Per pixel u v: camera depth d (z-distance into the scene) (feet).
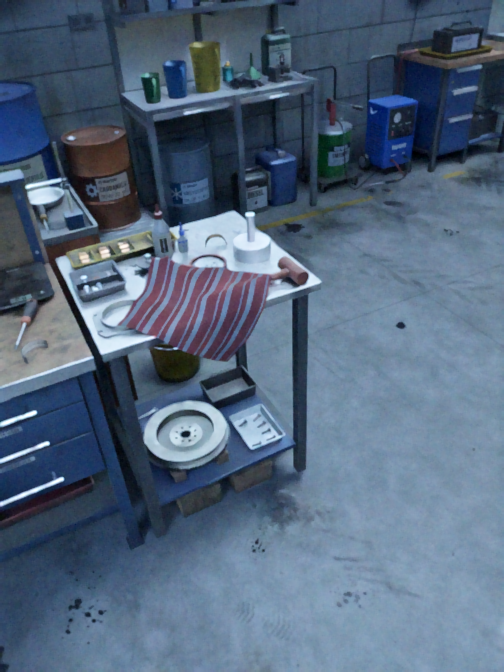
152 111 10.899
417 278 10.984
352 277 11.135
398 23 14.523
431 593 5.930
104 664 5.522
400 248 11.989
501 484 6.997
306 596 5.971
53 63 11.354
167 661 5.515
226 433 6.915
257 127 14.201
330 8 13.461
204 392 7.704
